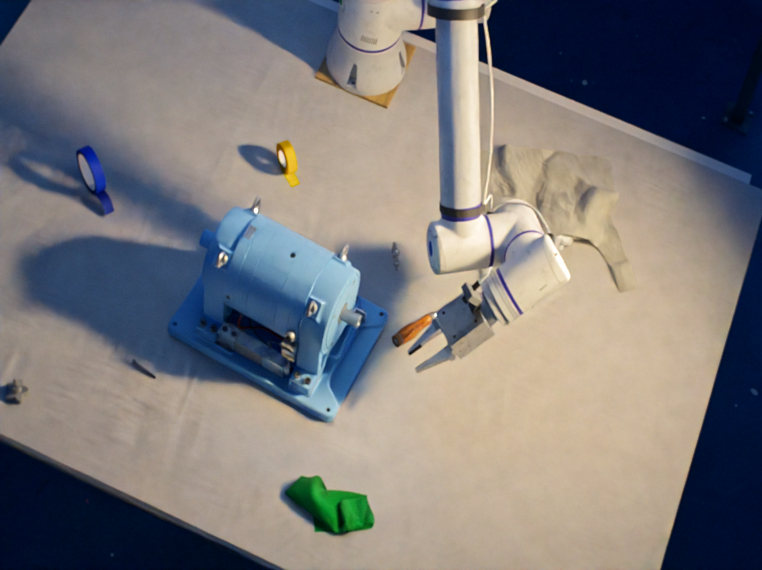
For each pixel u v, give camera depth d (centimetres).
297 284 325.9
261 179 368.9
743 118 500.2
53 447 327.1
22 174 362.8
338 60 382.3
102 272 350.9
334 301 325.2
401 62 387.3
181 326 343.0
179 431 332.0
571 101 391.5
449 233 329.3
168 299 348.9
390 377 344.1
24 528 406.1
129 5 393.2
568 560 325.3
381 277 357.7
